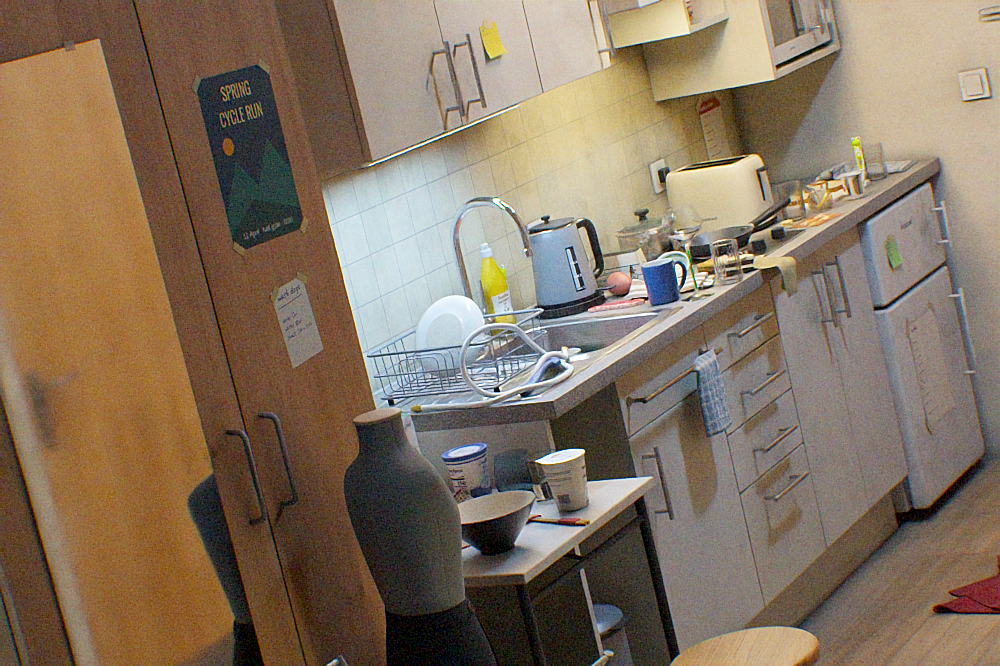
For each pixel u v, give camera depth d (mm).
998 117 6704
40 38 3647
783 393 5868
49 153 3630
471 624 4029
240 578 3912
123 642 3655
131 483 3708
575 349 5612
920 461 6478
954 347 6779
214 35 4013
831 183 6654
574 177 6235
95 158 3718
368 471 3994
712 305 5509
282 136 4145
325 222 4227
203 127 3961
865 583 6129
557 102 6200
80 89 3705
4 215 3533
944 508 6604
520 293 5941
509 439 4930
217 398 3916
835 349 6152
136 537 3705
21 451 3510
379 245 5434
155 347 3791
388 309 5438
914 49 6773
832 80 6922
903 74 6810
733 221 6294
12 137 3565
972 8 6657
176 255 3866
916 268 6600
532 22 5535
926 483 6495
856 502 6160
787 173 7074
